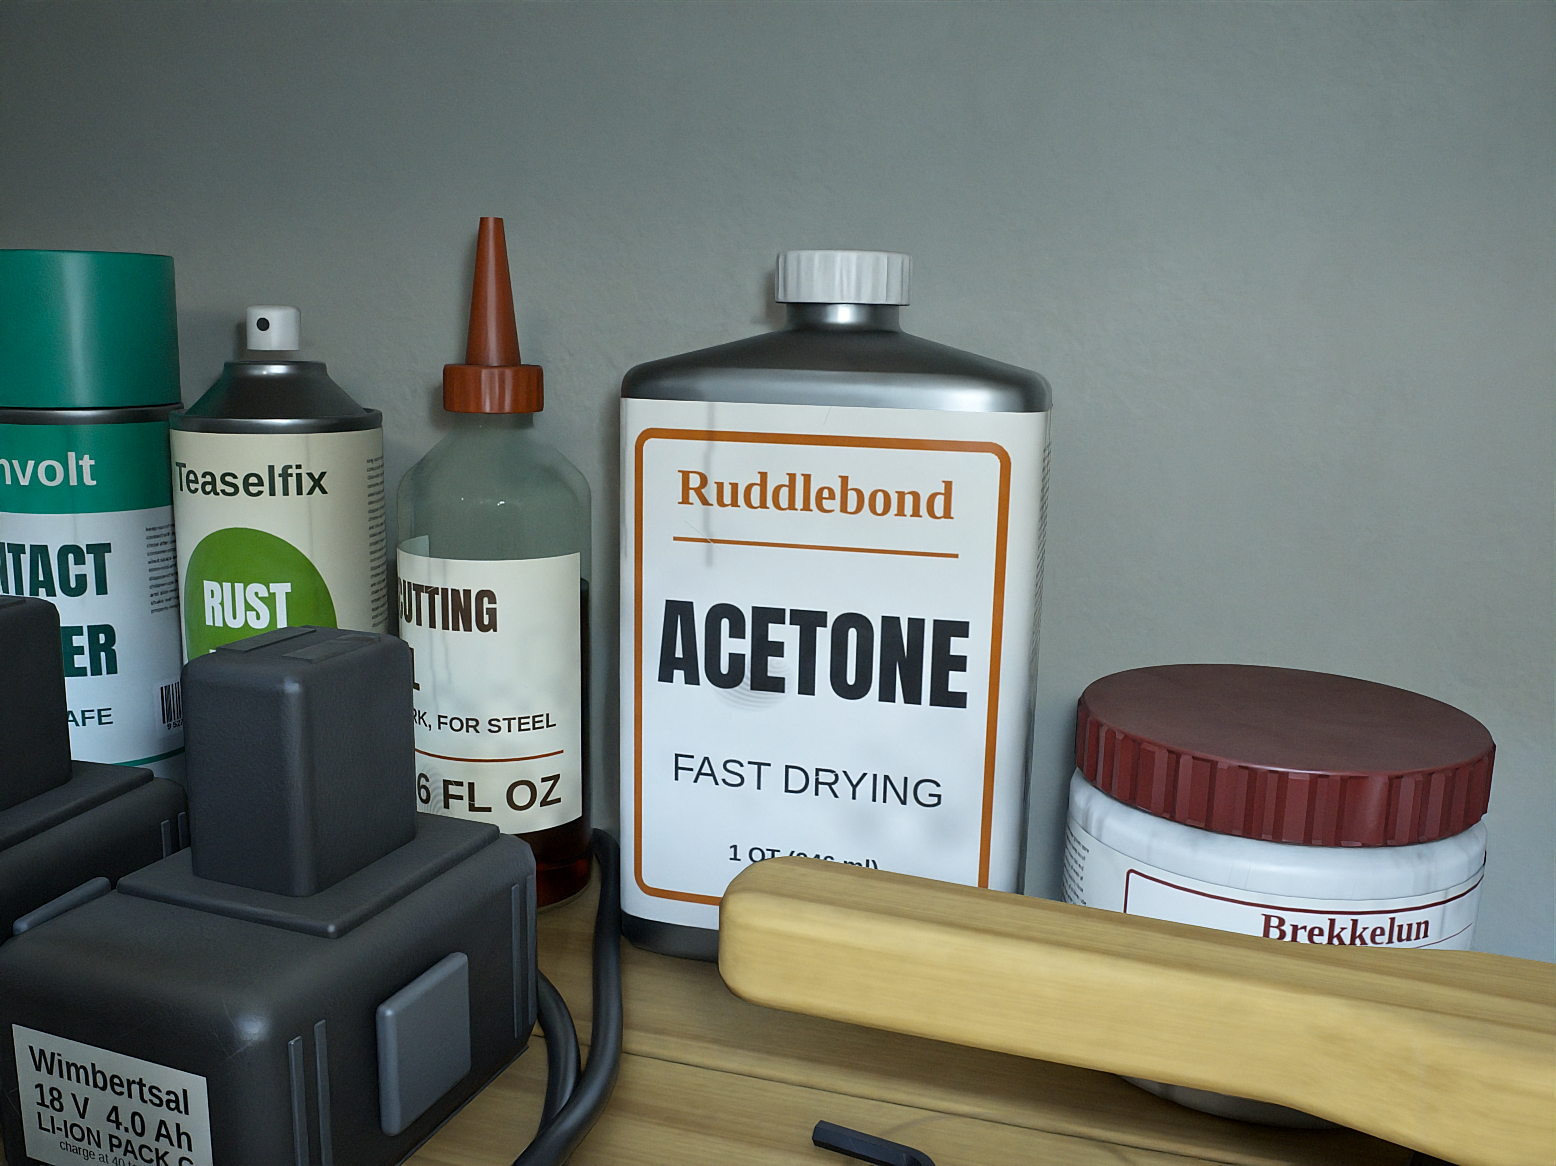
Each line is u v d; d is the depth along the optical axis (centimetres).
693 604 38.2
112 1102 26.6
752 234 47.5
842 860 38.5
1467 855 32.0
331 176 52.0
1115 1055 23.3
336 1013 27.0
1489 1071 20.4
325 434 42.6
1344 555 43.5
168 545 47.0
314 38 51.2
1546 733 42.6
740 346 37.6
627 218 48.7
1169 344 44.0
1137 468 45.0
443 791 41.9
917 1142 31.7
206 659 29.5
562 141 48.9
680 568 38.2
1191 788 32.0
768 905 25.4
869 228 46.2
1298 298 42.6
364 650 30.8
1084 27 43.1
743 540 37.5
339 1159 27.5
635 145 48.1
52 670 35.3
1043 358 45.2
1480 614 42.6
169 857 31.3
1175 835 32.4
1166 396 44.3
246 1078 25.4
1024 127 44.1
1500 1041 20.7
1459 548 42.4
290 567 42.7
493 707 41.2
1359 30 40.7
